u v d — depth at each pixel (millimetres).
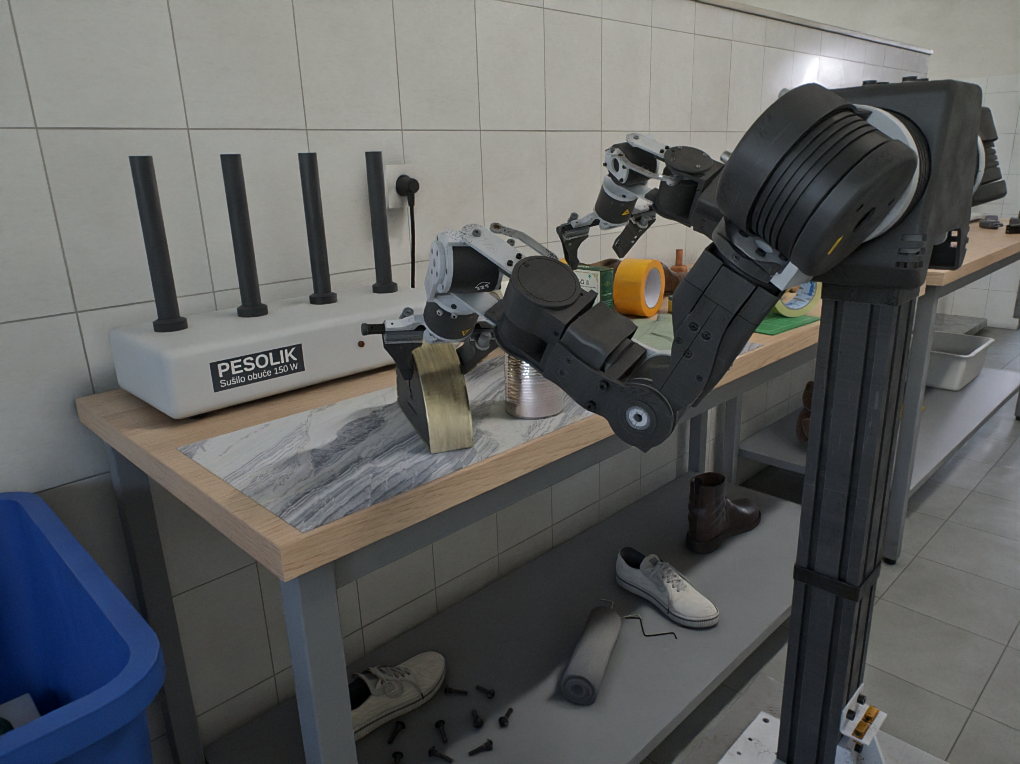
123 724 597
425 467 763
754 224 503
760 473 2779
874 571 706
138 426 916
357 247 1338
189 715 1199
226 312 1101
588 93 1698
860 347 626
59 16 952
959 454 2892
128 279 1073
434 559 1637
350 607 1492
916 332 1938
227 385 938
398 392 953
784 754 785
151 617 1121
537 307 617
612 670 1419
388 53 1305
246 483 738
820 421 667
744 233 535
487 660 1459
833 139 455
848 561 690
